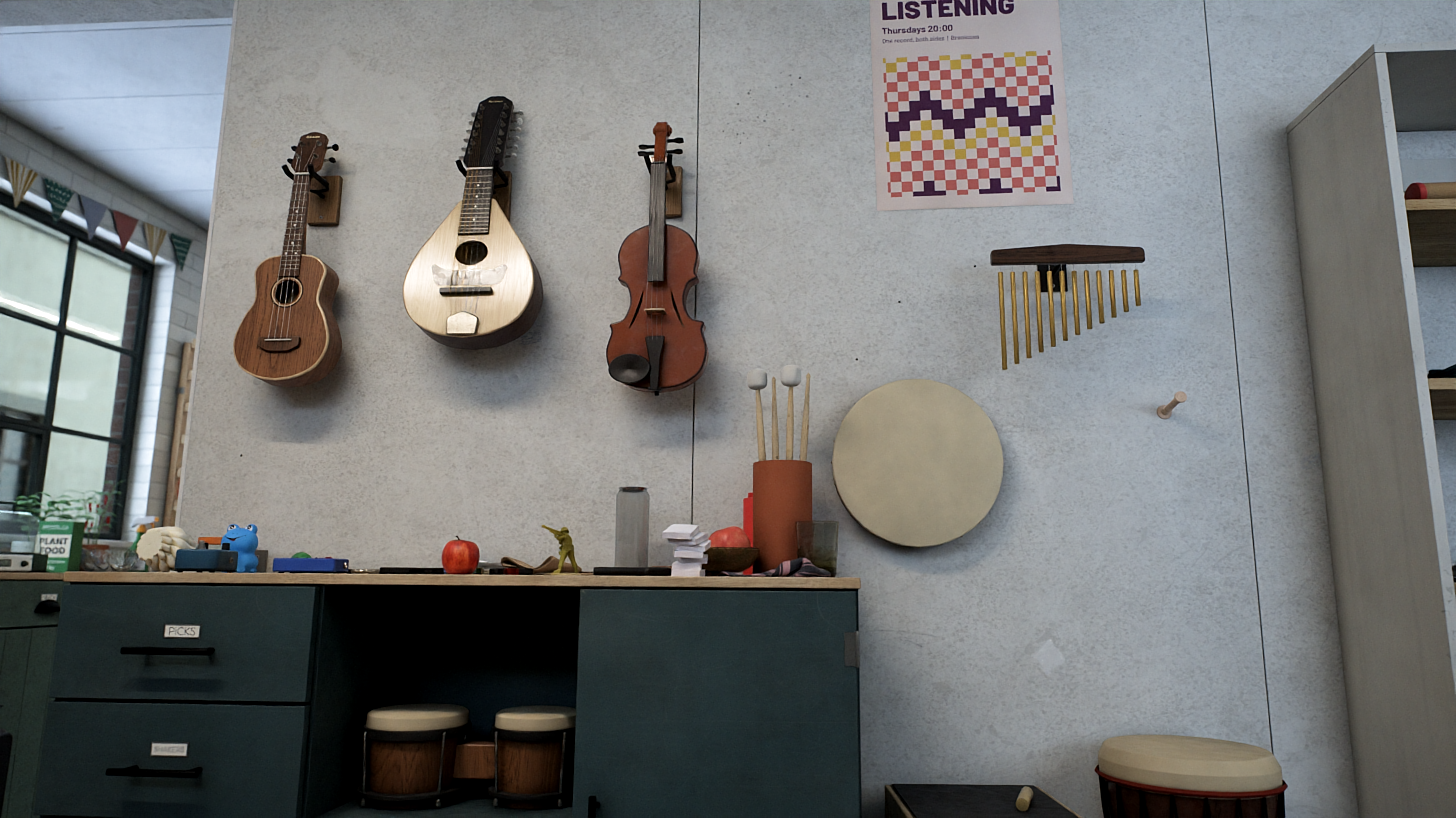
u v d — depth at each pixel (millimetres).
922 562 1939
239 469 2092
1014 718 1871
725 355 2051
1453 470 1890
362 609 1758
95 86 3347
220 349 2147
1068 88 2100
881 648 1915
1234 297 1987
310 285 2022
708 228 2107
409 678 1962
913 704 1891
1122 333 1992
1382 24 2069
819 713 1499
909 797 1706
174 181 4148
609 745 1515
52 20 2668
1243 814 1529
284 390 2117
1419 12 2068
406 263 2149
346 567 1743
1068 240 2037
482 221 2010
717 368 2048
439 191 2175
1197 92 2075
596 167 2155
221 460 2099
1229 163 2040
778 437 1929
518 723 1672
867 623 1926
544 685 1941
